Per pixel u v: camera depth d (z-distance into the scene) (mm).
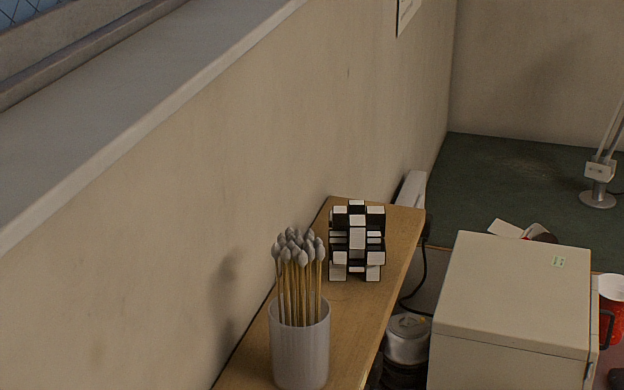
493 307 1180
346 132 1085
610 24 1949
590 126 2081
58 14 579
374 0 1138
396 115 1432
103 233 502
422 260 1639
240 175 720
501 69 2085
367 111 1195
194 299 657
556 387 1139
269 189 804
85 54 605
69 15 592
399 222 968
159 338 603
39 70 557
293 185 882
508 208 1824
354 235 816
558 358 1115
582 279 1241
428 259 1642
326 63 942
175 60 606
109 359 532
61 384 479
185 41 647
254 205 767
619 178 1948
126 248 534
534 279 1242
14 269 419
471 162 2035
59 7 582
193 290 653
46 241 444
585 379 1117
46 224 442
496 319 1155
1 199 415
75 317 484
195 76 576
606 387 1301
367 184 1269
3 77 531
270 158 794
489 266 1276
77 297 483
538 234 1453
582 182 1932
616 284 1396
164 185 575
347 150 1106
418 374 1257
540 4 1979
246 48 659
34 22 554
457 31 2075
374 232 838
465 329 1142
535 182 1935
